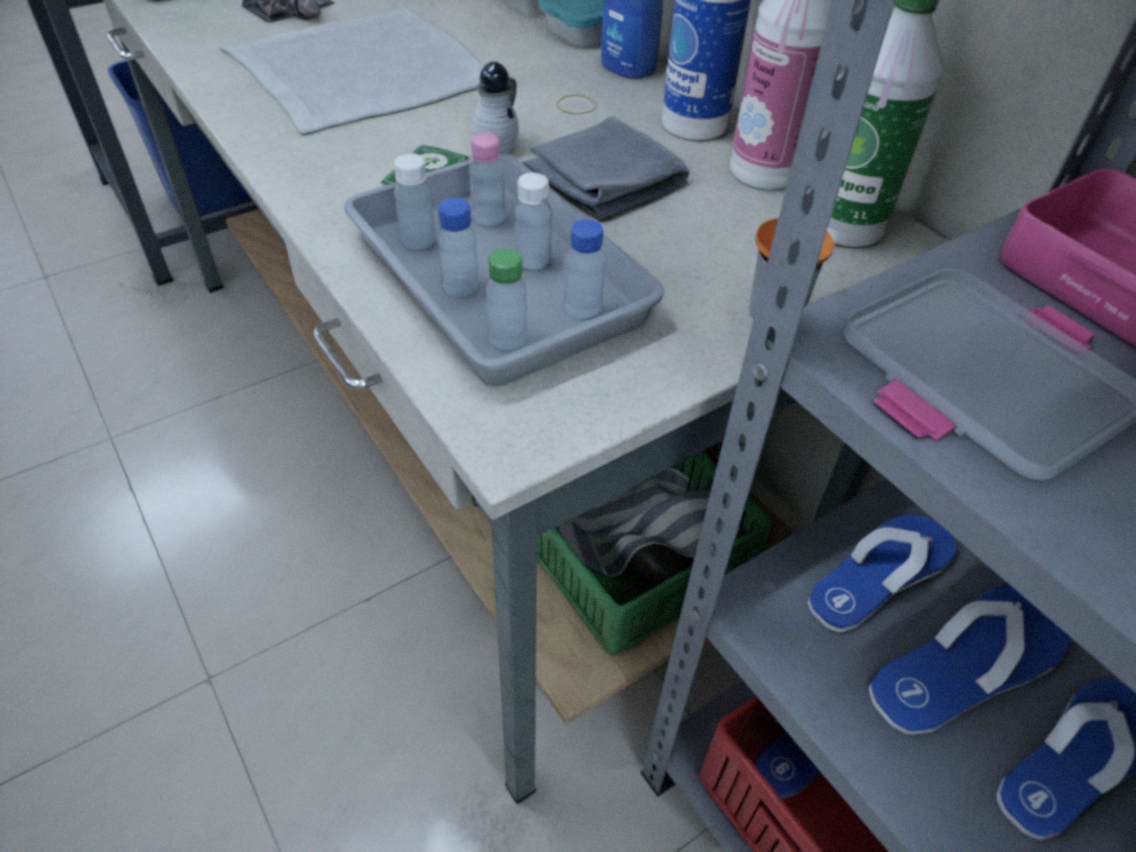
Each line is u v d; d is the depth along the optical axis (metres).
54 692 1.318
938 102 0.894
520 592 0.823
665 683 1.044
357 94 1.101
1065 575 0.491
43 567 1.469
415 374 0.758
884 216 0.885
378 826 1.199
